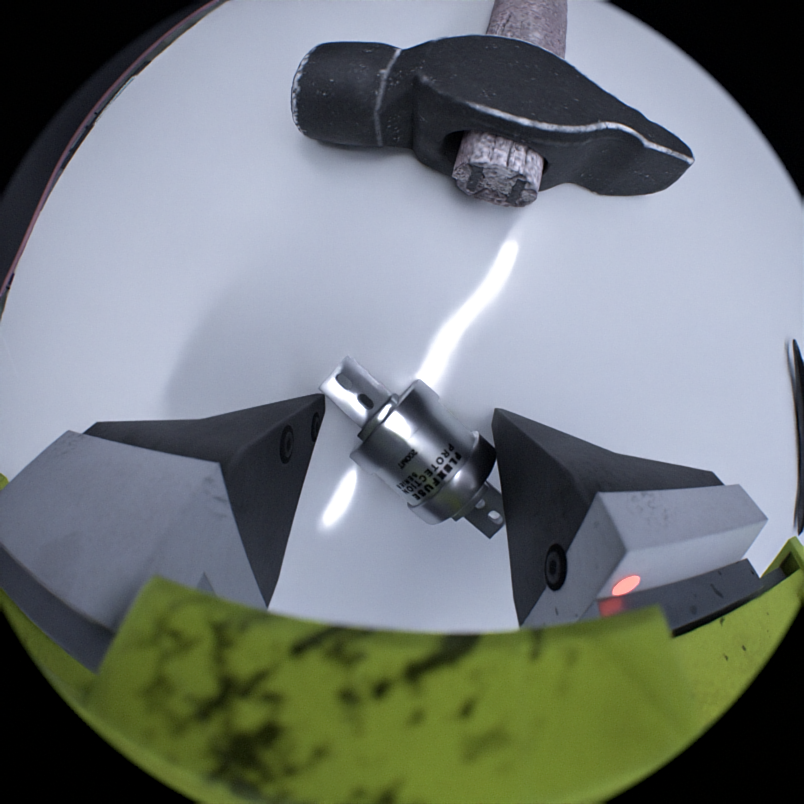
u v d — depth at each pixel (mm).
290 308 109
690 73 86
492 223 105
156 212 106
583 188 102
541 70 60
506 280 107
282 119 102
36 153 73
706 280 103
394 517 114
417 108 72
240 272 108
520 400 110
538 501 62
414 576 116
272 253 107
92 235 107
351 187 105
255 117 102
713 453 110
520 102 62
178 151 103
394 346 109
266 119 102
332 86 67
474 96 62
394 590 117
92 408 114
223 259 108
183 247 107
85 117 93
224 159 104
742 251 100
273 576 63
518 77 61
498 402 110
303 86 67
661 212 101
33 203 95
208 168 104
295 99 71
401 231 106
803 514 100
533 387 109
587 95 60
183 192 105
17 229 92
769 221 96
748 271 101
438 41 60
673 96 92
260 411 74
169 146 103
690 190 99
